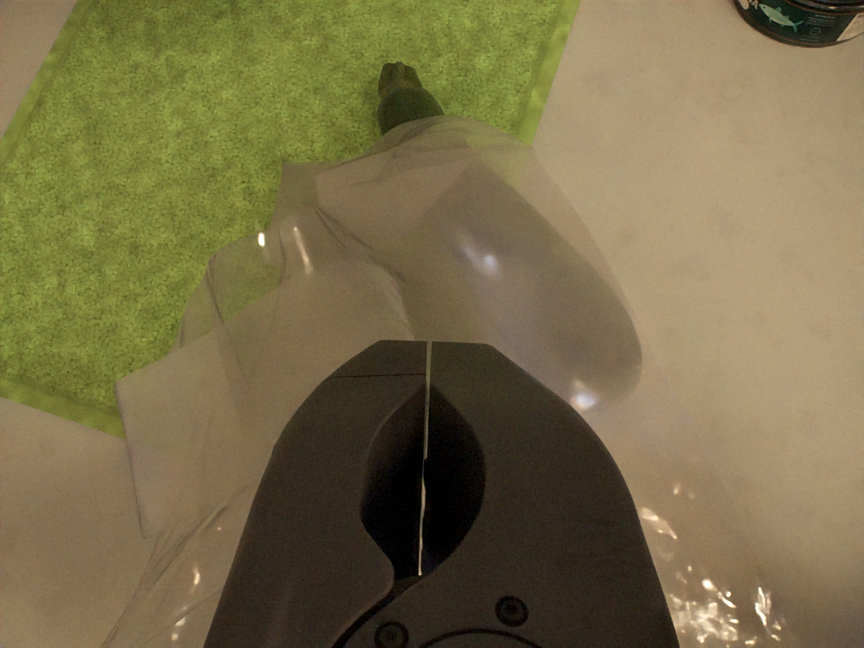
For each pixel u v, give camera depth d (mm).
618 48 367
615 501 108
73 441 332
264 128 367
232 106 373
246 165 362
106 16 398
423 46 373
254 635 87
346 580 94
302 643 86
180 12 394
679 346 319
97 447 330
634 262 333
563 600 92
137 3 399
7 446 334
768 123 347
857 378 308
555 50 365
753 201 336
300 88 373
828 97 348
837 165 338
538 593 93
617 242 336
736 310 322
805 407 307
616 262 333
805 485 298
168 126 373
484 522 104
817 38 348
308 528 102
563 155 352
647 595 93
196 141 369
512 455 118
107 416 329
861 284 320
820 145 341
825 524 292
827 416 305
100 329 343
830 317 317
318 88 372
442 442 143
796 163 340
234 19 389
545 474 113
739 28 364
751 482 300
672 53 363
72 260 355
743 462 302
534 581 95
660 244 334
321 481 111
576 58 368
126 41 392
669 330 322
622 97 359
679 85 358
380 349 159
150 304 344
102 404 331
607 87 361
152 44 389
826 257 325
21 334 346
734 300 323
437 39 374
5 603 313
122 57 389
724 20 366
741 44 361
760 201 336
